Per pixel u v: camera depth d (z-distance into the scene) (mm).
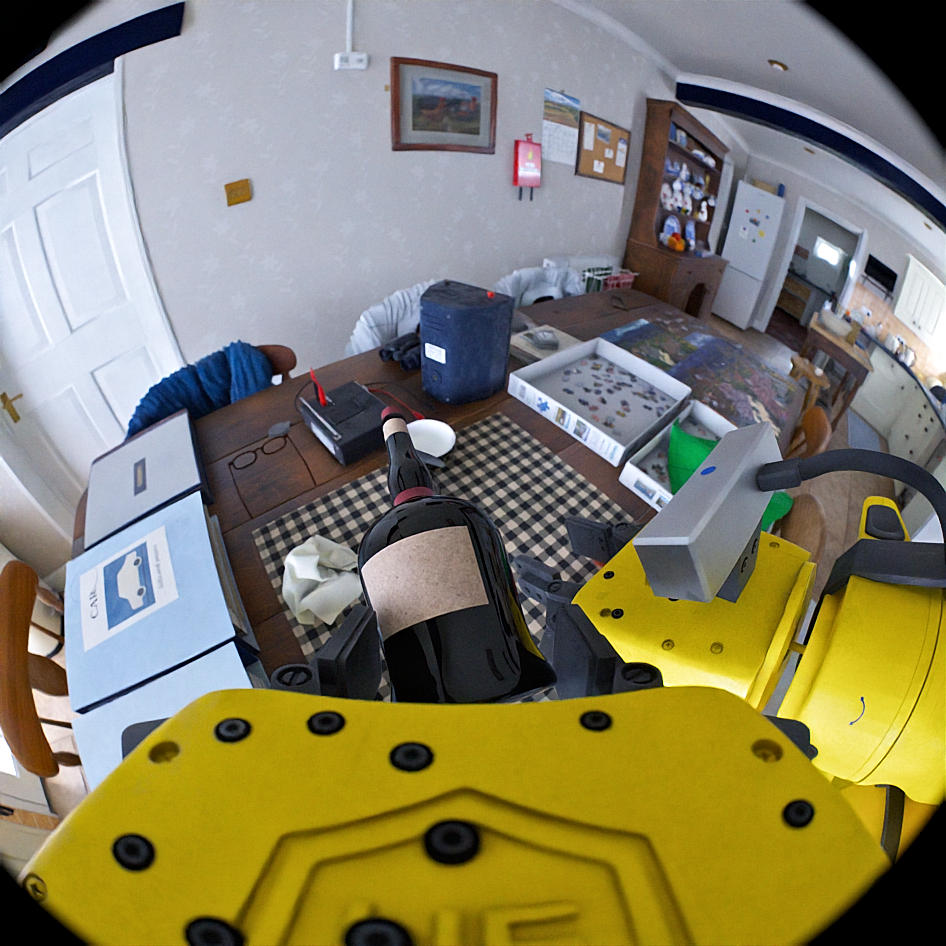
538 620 462
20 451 816
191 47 335
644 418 770
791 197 2168
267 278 1115
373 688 108
